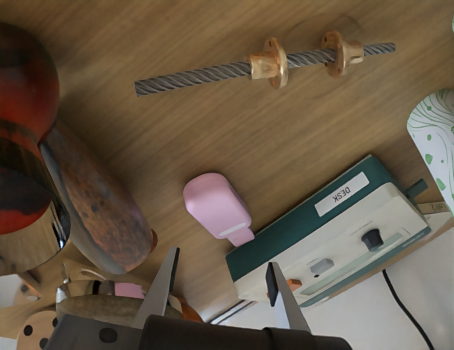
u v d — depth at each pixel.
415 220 0.359
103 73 0.202
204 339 0.104
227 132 0.265
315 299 0.448
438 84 0.292
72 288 0.289
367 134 0.314
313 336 0.115
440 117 0.284
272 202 0.349
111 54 0.195
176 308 0.347
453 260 0.582
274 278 0.219
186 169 0.281
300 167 0.321
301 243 0.341
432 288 0.584
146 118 0.235
